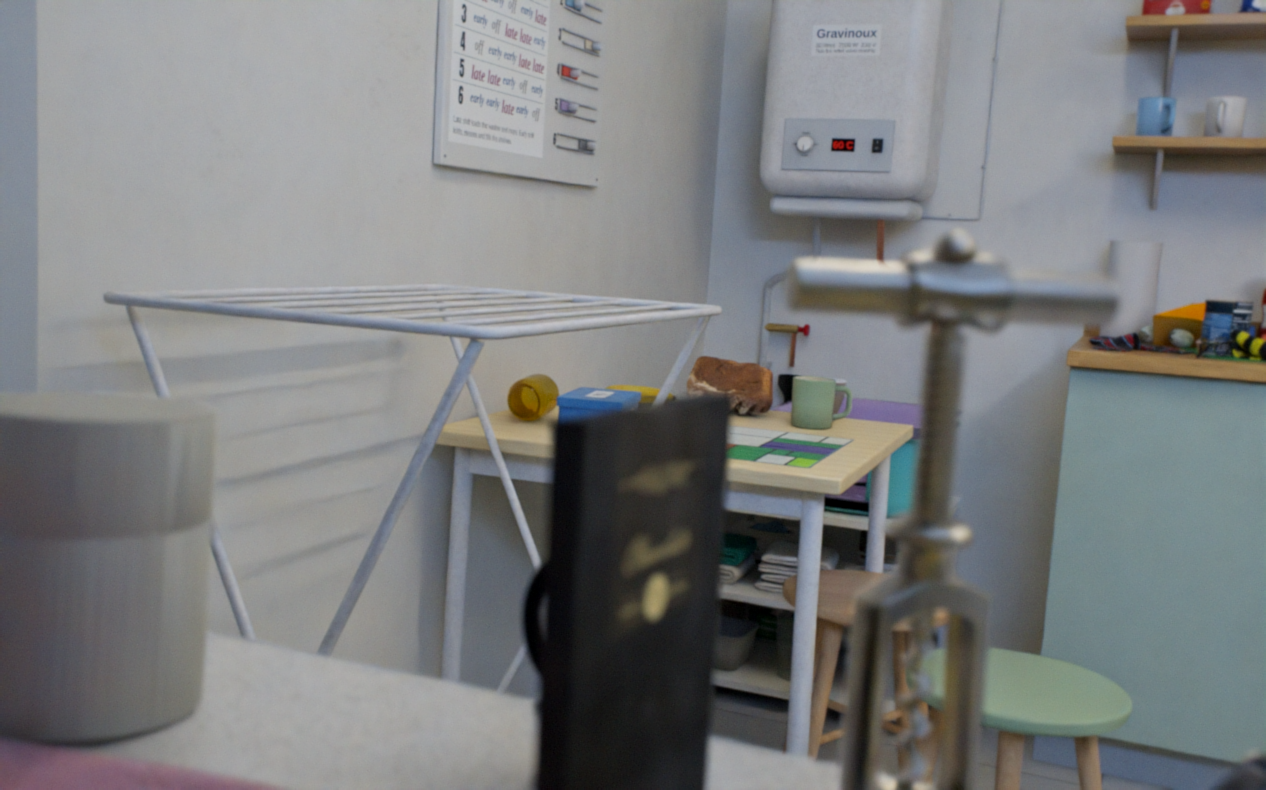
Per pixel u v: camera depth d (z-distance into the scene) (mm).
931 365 341
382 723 449
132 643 420
